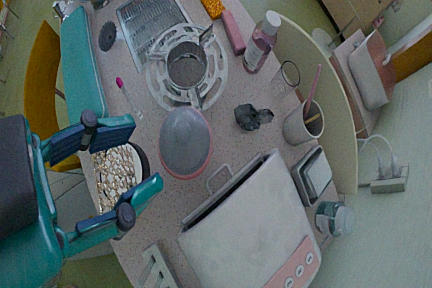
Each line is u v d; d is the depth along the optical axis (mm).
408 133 286
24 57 896
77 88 250
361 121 525
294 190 259
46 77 310
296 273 223
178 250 298
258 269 222
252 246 225
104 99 290
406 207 183
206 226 222
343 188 360
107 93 313
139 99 321
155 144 316
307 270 228
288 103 367
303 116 300
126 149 272
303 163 322
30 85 241
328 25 1435
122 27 336
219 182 324
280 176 250
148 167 299
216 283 220
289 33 372
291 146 355
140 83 326
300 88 470
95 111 253
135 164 271
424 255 84
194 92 275
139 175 270
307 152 360
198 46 290
